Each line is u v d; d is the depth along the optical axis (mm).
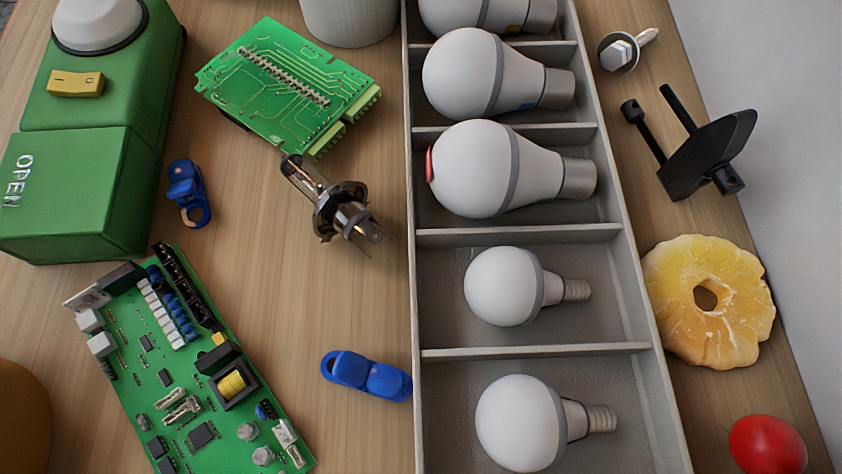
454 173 244
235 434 236
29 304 266
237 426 238
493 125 251
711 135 252
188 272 273
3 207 245
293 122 301
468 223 287
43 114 271
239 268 277
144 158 284
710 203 299
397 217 292
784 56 261
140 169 278
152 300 262
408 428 241
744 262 269
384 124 323
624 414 241
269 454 226
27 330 260
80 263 277
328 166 308
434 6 310
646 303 242
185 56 347
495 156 240
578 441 236
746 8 289
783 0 261
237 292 270
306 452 233
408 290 272
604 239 277
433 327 259
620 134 322
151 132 293
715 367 249
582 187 273
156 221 289
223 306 267
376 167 308
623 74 335
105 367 247
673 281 263
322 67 320
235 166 307
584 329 260
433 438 235
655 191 303
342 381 230
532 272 230
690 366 256
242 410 241
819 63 238
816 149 241
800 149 251
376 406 245
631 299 256
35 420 229
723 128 243
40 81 281
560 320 262
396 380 237
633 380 248
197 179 299
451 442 235
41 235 240
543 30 342
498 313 229
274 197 297
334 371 228
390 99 332
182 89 334
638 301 248
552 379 248
